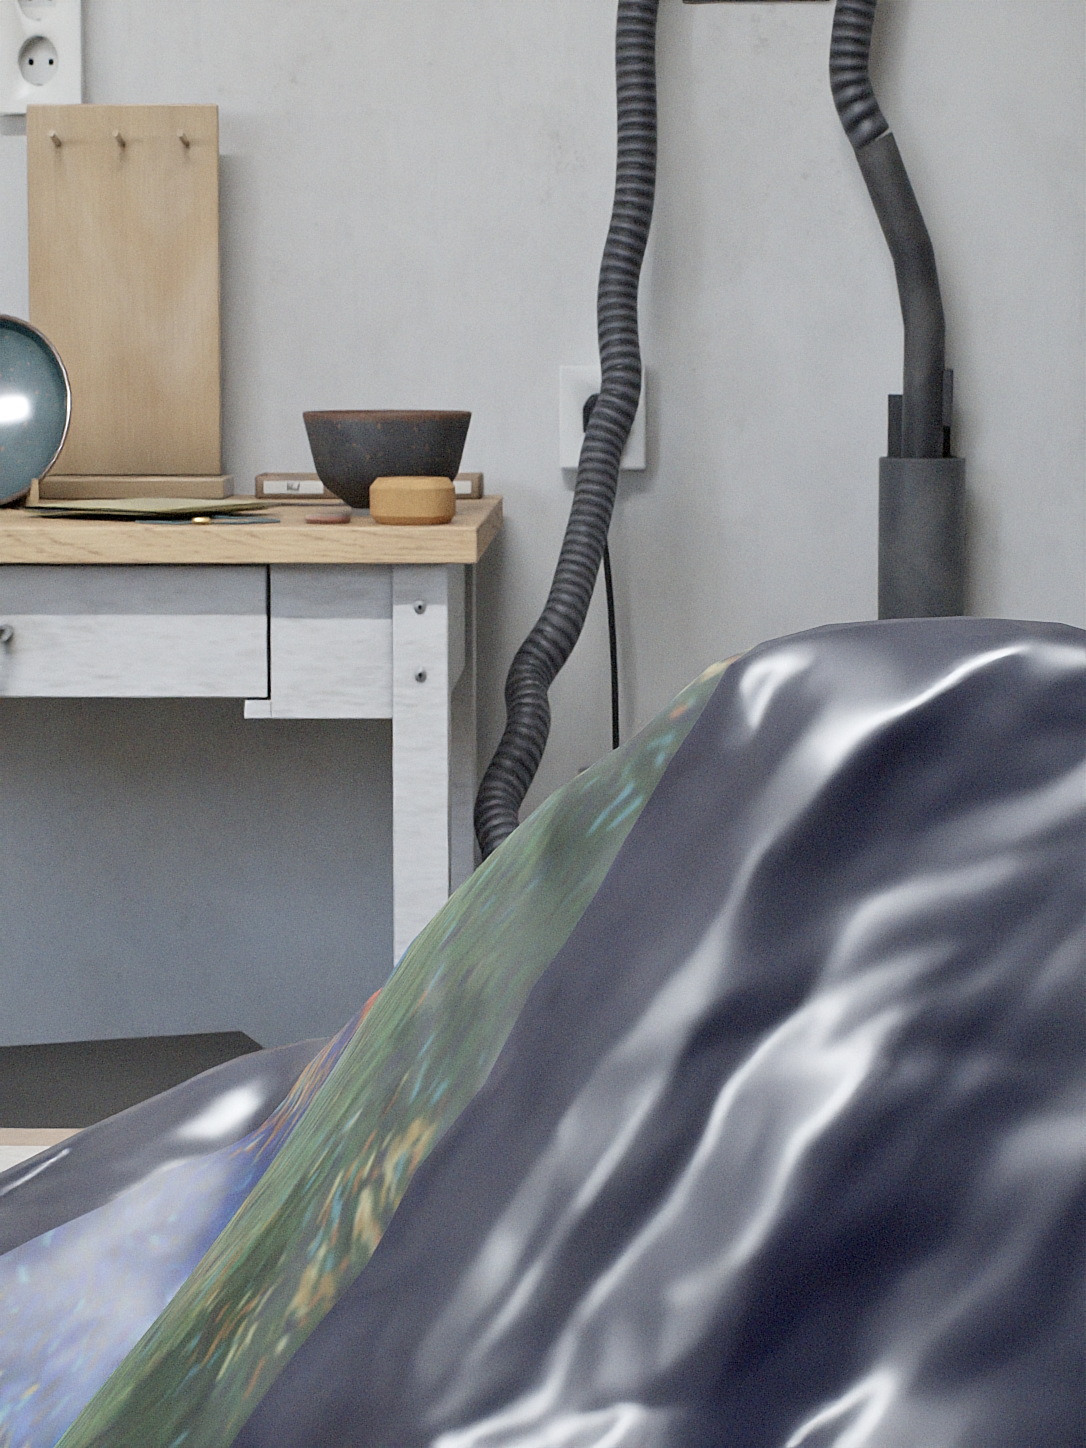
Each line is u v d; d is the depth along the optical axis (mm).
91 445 3255
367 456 2880
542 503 3312
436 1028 291
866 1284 236
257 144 3293
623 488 3309
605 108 3281
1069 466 3295
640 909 275
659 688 3323
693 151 3282
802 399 3297
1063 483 3297
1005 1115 241
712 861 272
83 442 3255
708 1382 237
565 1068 269
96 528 2774
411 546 2768
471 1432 246
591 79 3279
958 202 3279
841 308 3289
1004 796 261
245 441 3315
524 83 3281
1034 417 3292
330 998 3355
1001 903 254
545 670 3012
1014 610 3307
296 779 3339
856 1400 229
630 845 280
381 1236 275
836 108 3227
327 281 3301
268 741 3337
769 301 3291
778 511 3306
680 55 3275
